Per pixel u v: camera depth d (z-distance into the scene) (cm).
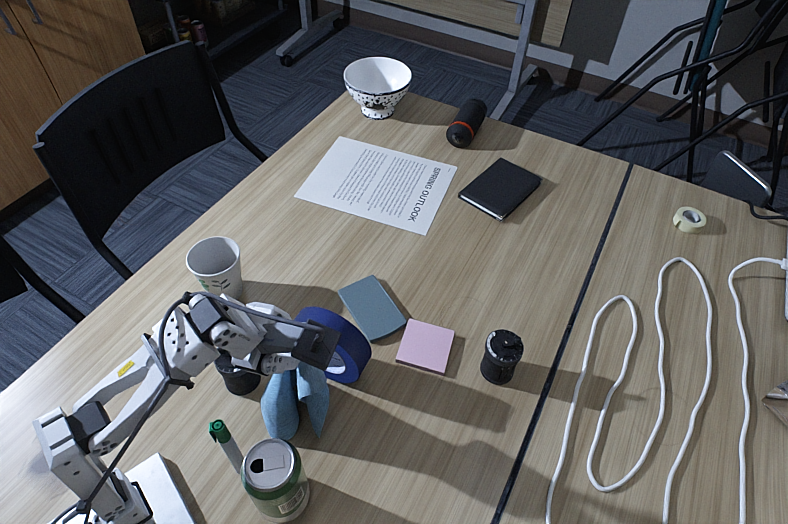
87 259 185.2
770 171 229.2
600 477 67.4
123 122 112.0
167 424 70.6
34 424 42.7
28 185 192.4
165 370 43.0
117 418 43.3
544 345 80.5
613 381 76.7
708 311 85.2
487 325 82.6
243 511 63.6
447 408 73.2
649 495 65.9
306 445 69.3
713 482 67.1
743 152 238.0
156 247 189.8
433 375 76.5
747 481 67.3
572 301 86.3
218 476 66.3
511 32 233.2
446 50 292.4
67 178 100.3
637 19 233.9
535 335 81.7
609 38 245.7
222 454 68.2
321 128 117.0
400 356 77.4
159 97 116.3
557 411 73.3
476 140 115.5
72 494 64.1
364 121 119.3
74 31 185.8
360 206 100.2
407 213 99.2
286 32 303.8
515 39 269.1
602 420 72.0
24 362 157.1
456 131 109.9
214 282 78.3
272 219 97.3
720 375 77.7
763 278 90.7
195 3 269.0
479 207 100.2
